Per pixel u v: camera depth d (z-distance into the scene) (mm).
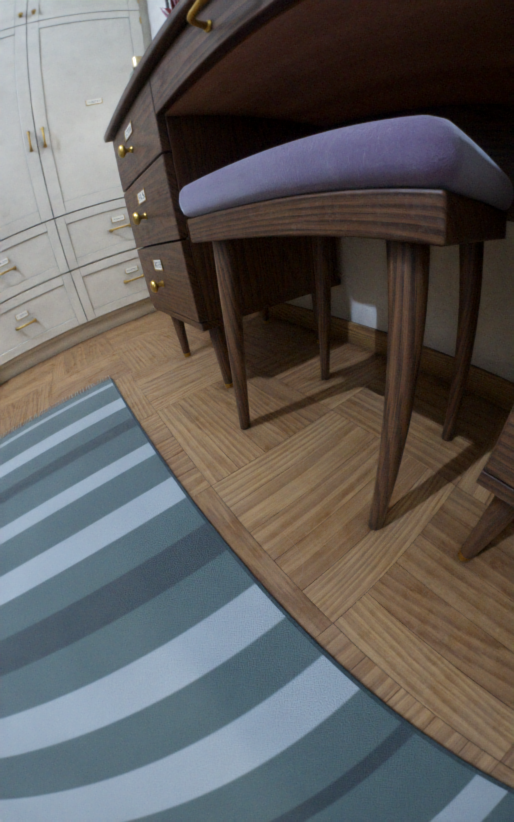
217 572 359
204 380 794
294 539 393
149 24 561
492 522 243
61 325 1196
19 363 1164
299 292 693
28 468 579
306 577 343
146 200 513
